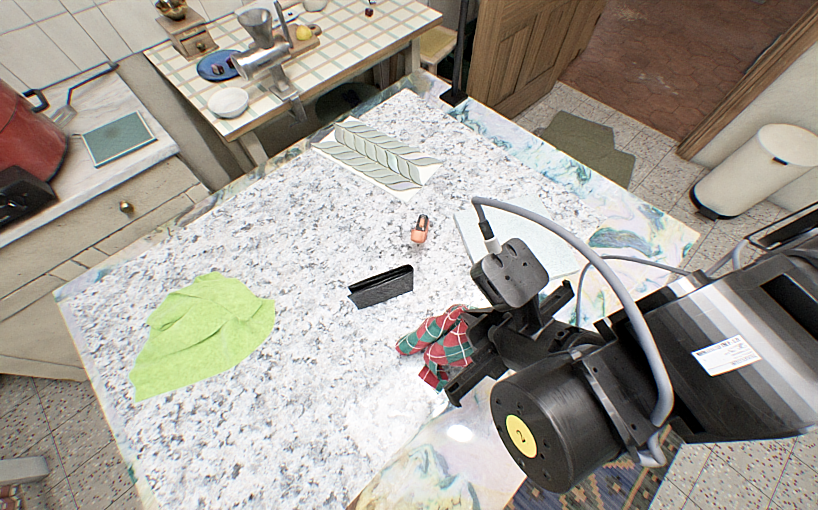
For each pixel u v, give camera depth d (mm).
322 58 1099
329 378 554
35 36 955
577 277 635
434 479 483
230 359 565
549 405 165
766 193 1439
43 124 814
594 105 2067
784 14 2532
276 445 508
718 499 1092
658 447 173
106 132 916
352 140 812
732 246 1554
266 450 505
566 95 2121
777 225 1606
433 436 510
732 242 1565
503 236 660
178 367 564
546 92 2100
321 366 564
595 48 2369
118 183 868
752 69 1455
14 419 1259
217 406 537
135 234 1012
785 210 1647
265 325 594
